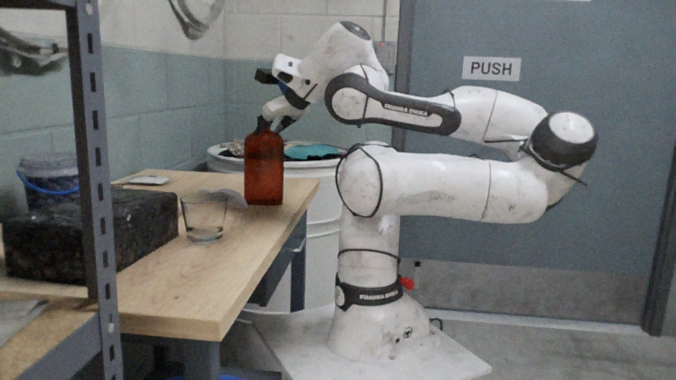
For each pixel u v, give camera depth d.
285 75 1.008
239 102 2.305
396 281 0.899
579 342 2.247
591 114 2.208
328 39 0.966
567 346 2.208
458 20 2.181
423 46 2.220
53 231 0.693
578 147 0.801
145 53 1.536
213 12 2.034
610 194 2.274
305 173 1.699
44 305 0.532
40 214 0.746
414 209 0.822
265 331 0.977
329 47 0.965
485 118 0.923
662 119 2.181
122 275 0.745
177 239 0.912
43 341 0.468
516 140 0.912
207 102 2.085
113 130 1.382
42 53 1.022
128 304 0.654
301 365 0.867
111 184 1.263
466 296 2.451
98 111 0.504
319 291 1.823
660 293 2.279
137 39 1.484
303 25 2.199
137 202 0.824
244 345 1.834
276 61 1.017
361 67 0.967
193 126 1.950
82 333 0.502
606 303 2.385
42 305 0.531
